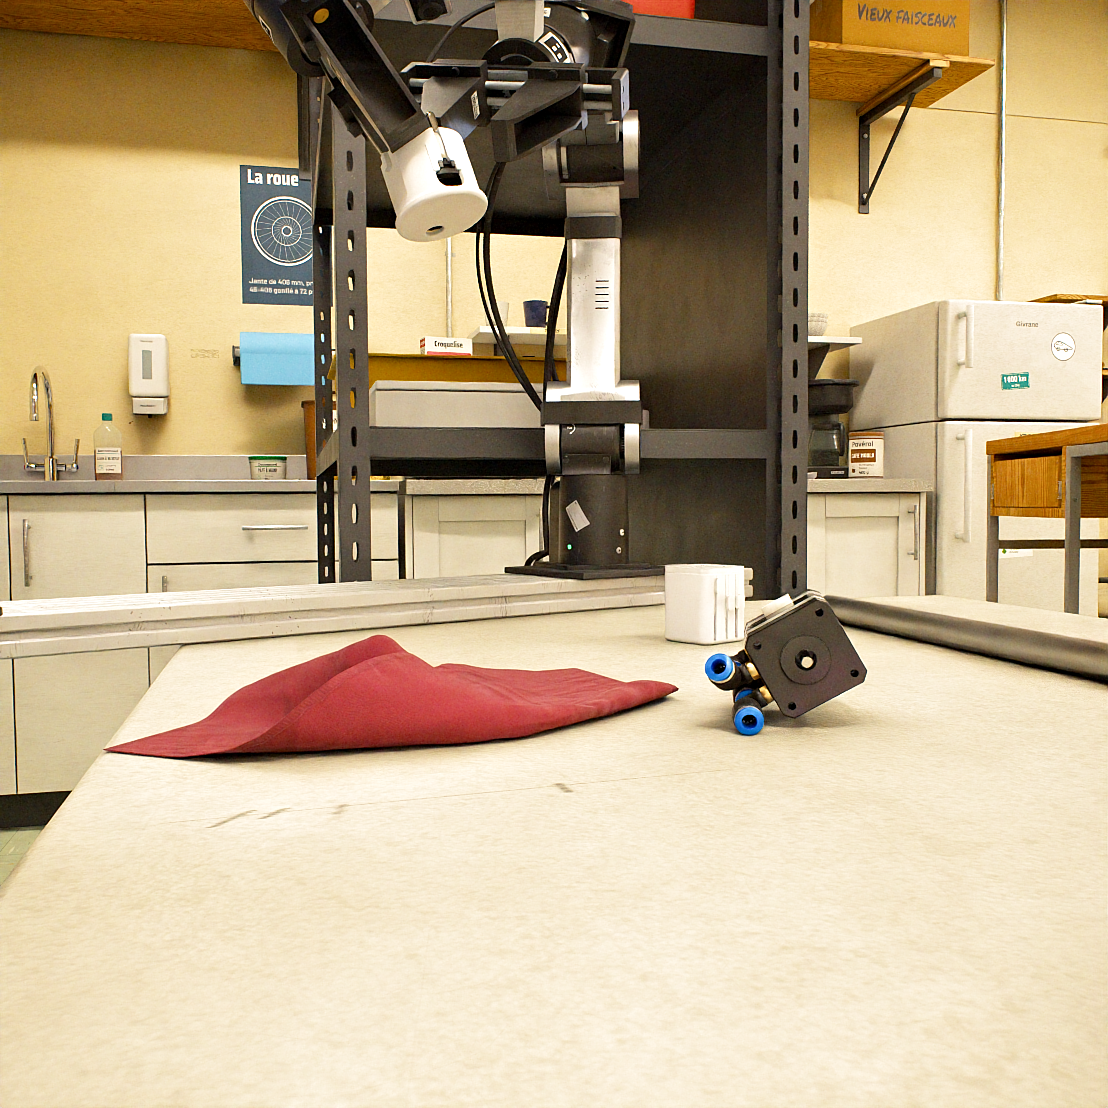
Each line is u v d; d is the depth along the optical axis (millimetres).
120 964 247
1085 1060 202
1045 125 4095
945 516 3366
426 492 2986
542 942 257
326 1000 228
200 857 321
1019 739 469
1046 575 3457
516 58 710
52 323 3326
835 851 322
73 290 3336
